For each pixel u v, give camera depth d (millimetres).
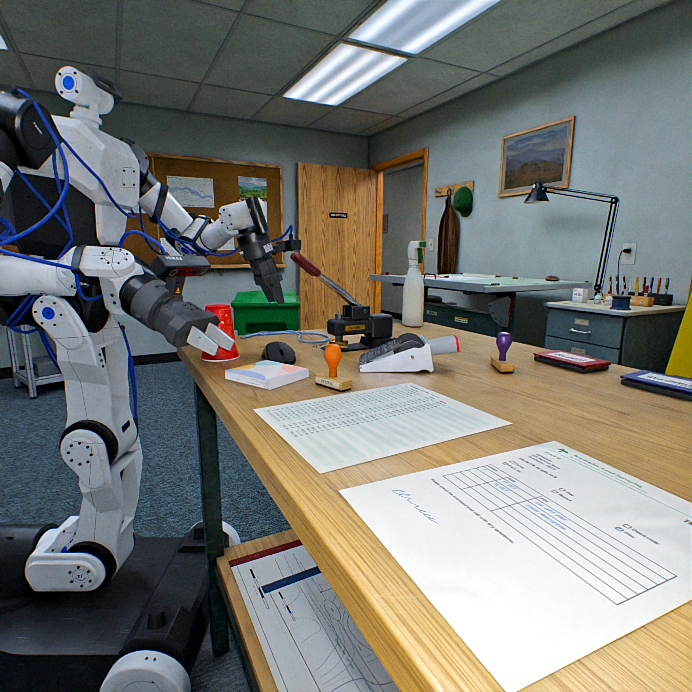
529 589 295
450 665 241
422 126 4328
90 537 1206
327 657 894
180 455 2509
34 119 826
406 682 255
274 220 4852
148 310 797
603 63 2746
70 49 2987
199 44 2907
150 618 1093
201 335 789
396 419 595
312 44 2900
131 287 808
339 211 5016
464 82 3524
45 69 3316
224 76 3435
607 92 2741
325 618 989
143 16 2565
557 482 433
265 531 1829
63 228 988
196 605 1206
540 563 320
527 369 857
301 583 1093
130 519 1285
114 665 1044
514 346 1069
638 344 2270
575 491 416
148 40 2855
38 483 2200
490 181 3632
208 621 1288
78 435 1106
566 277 3102
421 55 3046
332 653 903
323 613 1003
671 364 1971
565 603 283
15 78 3491
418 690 244
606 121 2762
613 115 2721
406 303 1346
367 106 4124
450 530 357
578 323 2406
